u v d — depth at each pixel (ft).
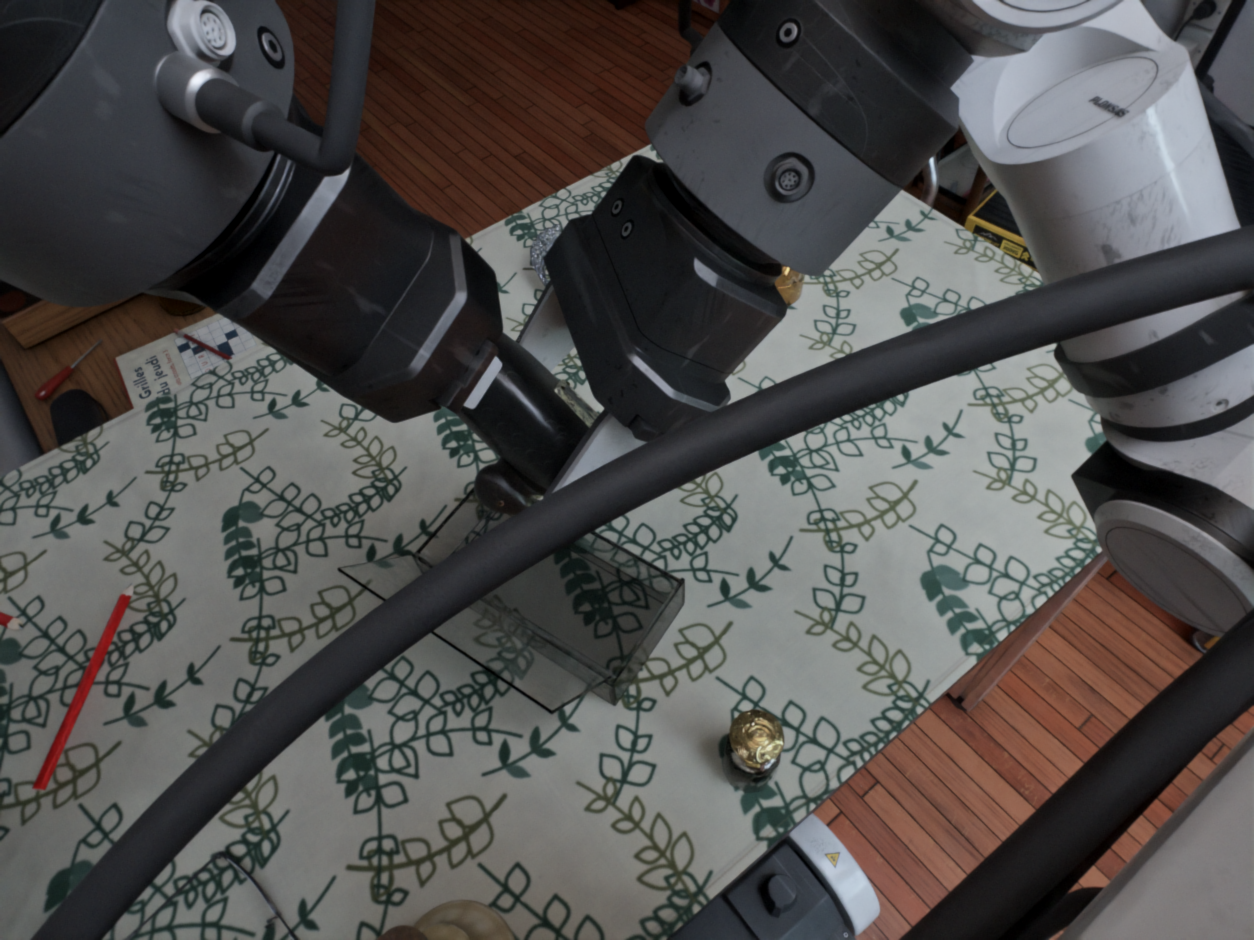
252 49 0.543
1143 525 1.067
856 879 3.619
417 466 2.575
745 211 0.896
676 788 1.980
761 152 0.865
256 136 0.455
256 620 2.303
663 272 0.976
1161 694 0.256
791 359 2.735
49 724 2.164
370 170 0.653
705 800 1.960
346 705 2.147
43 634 2.317
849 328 2.799
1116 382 1.053
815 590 2.254
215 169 0.537
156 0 0.474
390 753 2.068
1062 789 0.261
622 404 1.006
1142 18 0.935
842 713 2.058
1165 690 0.256
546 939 1.814
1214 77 6.690
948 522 2.349
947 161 6.819
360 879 1.906
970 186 6.622
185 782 0.267
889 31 0.818
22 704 2.201
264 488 2.562
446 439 2.629
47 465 2.666
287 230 0.619
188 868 1.941
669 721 2.073
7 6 0.412
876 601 2.224
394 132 8.201
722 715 2.073
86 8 0.440
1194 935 0.193
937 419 2.559
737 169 0.879
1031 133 0.961
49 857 1.973
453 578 0.271
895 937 4.017
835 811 4.362
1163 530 1.042
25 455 3.724
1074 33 0.972
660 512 2.426
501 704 2.124
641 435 1.003
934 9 0.806
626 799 1.972
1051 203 0.941
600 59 8.749
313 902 1.884
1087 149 0.878
